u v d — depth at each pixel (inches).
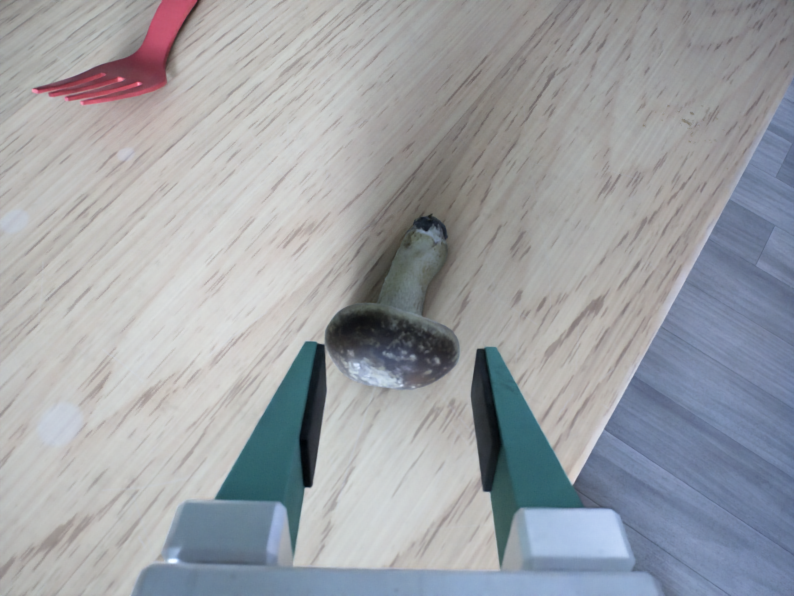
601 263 8.01
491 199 8.35
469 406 7.13
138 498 6.53
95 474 6.61
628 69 9.49
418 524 6.56
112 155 8.36
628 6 10.09
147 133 8.54
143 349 7.23
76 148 8.38
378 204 8.23
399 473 6.78
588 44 9.67
